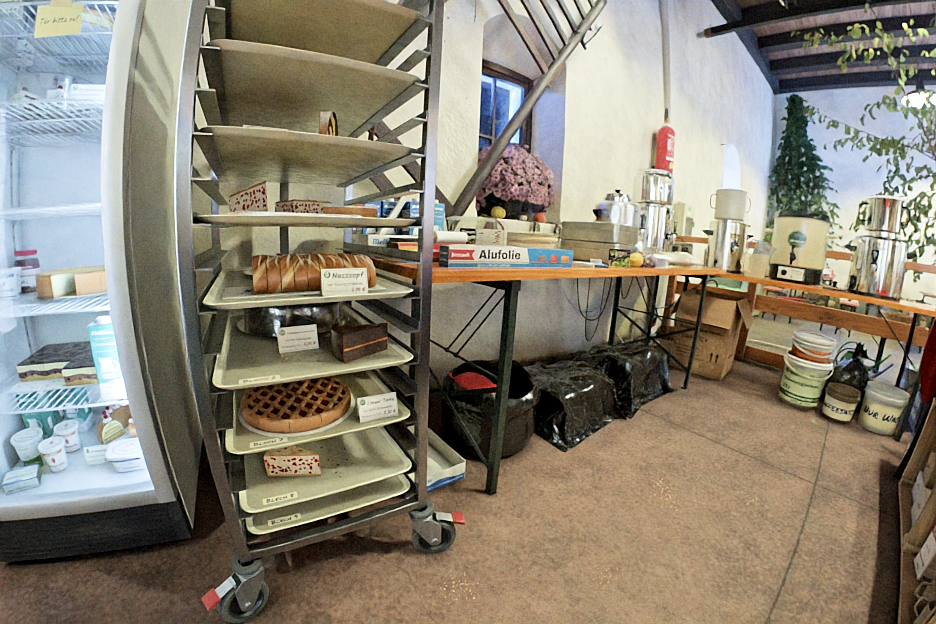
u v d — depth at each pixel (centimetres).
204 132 45.8
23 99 48.2
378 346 77.1
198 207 113.2
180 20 80.7
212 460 53.3
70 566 55.6
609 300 266.5
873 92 365.7
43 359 69.0
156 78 68.5
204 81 103.5
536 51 166.8
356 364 69.5
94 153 83.0
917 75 282.4
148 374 68.0
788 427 144.0
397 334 170.9
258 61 48.5
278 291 64.8
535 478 120.7
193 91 41.6
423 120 63.4
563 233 158.4
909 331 137.8
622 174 247.5
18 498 48.9
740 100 391.5
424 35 145.3
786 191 502.6
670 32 249.1
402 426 84.5
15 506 46.8
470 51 160.1
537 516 101.6
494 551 87.9
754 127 445.6
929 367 90.2
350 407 79.1
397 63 141.9
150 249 75.7
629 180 254.1
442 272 80.3
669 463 125.9
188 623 54.2
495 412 106.6
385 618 65.9
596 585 75.0
